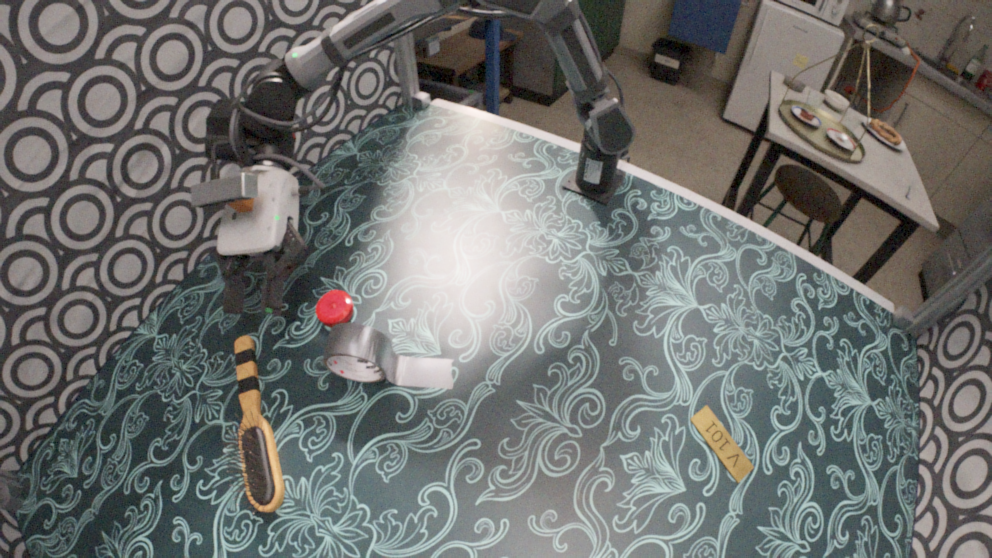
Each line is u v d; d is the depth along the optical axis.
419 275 0.554
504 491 0.392
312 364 0.476
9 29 0.194
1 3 0.176
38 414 0.364
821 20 1.501
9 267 0.288
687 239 0.594
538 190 0.654
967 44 1.195
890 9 1.245
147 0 0.308
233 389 0.451
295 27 0.516
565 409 0.444
